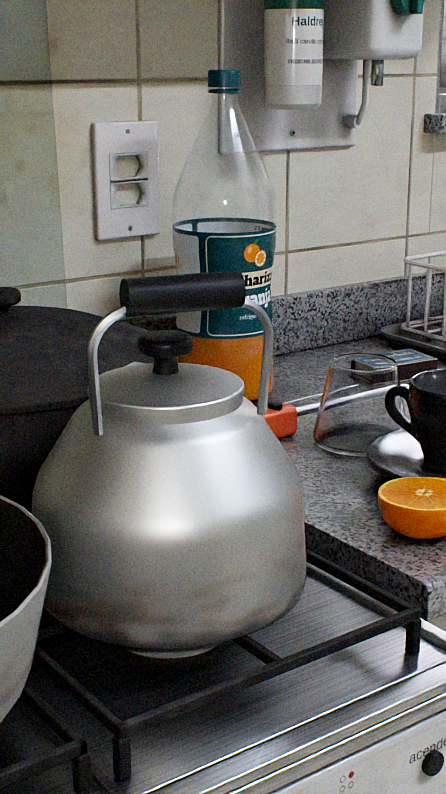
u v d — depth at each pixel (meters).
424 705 0.667
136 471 0.640
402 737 0.662
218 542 0.638
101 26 1.109
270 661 0.647
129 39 1.131
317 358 1.321
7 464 0.771
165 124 1.180
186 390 0.662
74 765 0.570
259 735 0.627
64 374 0.796
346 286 1.380
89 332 0.863
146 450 0.642
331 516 0.872
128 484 0.639
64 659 0.705
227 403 0.665
